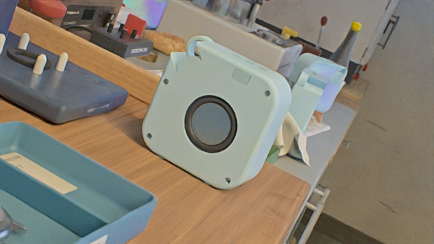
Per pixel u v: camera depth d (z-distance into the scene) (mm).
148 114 532
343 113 1391
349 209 3255
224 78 503
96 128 537
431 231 3162
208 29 1277
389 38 3079
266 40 1255
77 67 609
